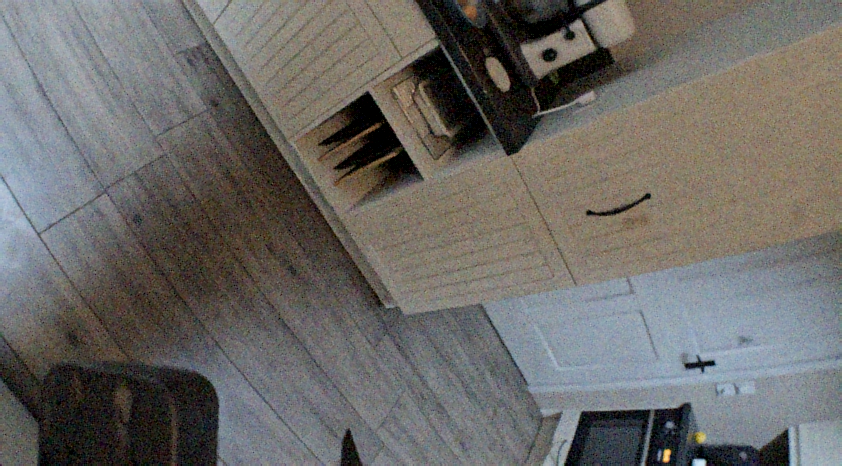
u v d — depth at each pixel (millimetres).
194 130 1485
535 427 2447
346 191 1664
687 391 1857
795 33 653
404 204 1419
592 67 1397
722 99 764
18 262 1016
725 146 805
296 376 1522
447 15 1023
